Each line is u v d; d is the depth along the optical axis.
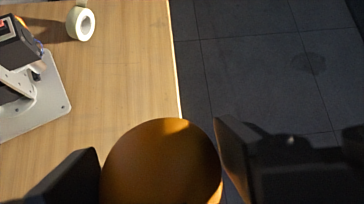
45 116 0.354
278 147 0.052
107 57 0.408
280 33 1.329
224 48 1.275
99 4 0.450
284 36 1.323
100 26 0.431
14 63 0.278
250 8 1.385
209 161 0.079
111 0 0.454
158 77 0.399
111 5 0.450
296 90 1.203
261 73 1.229
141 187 0.069
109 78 0.394
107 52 0.412
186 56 1.245
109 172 0.077
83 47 0.413
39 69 0.336
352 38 1.340
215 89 1.183
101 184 0.080
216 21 1.339
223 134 0.081
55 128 0.359
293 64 1.259
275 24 1.351
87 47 0.414
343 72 1.255
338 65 1.270
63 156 0.345
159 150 0.074
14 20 0.265
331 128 1.137
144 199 0.068
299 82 1.220
